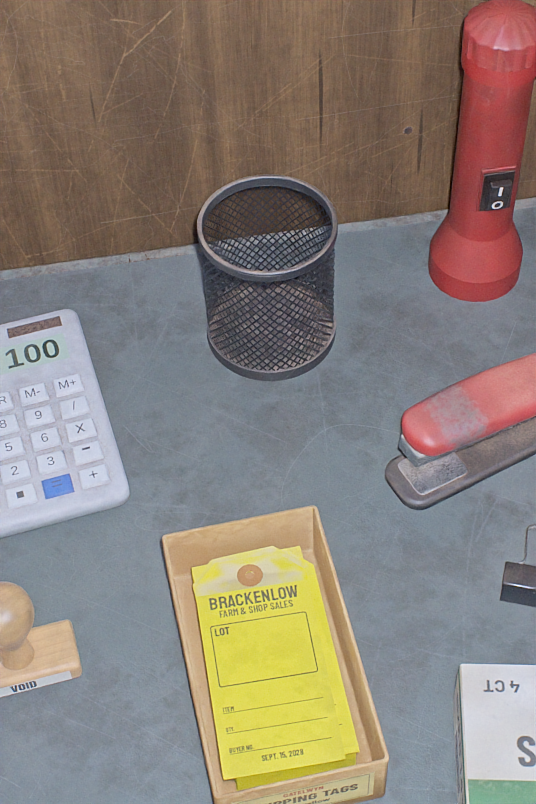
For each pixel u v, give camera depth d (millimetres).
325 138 900
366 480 815
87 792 703
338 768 692
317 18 825
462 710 678
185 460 827
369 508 803
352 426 839
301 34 832
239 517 802
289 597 732
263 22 821
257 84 856
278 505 806
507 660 741
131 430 842
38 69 821
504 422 774
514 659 742
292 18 822
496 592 767
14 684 725
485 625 754
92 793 703
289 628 721
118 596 772
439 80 877
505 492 807
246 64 843
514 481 811
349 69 859
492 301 897
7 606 685
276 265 922
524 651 744
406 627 755
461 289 891
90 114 854
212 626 723
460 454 815
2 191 891
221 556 769
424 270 916
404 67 865
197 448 833
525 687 683
